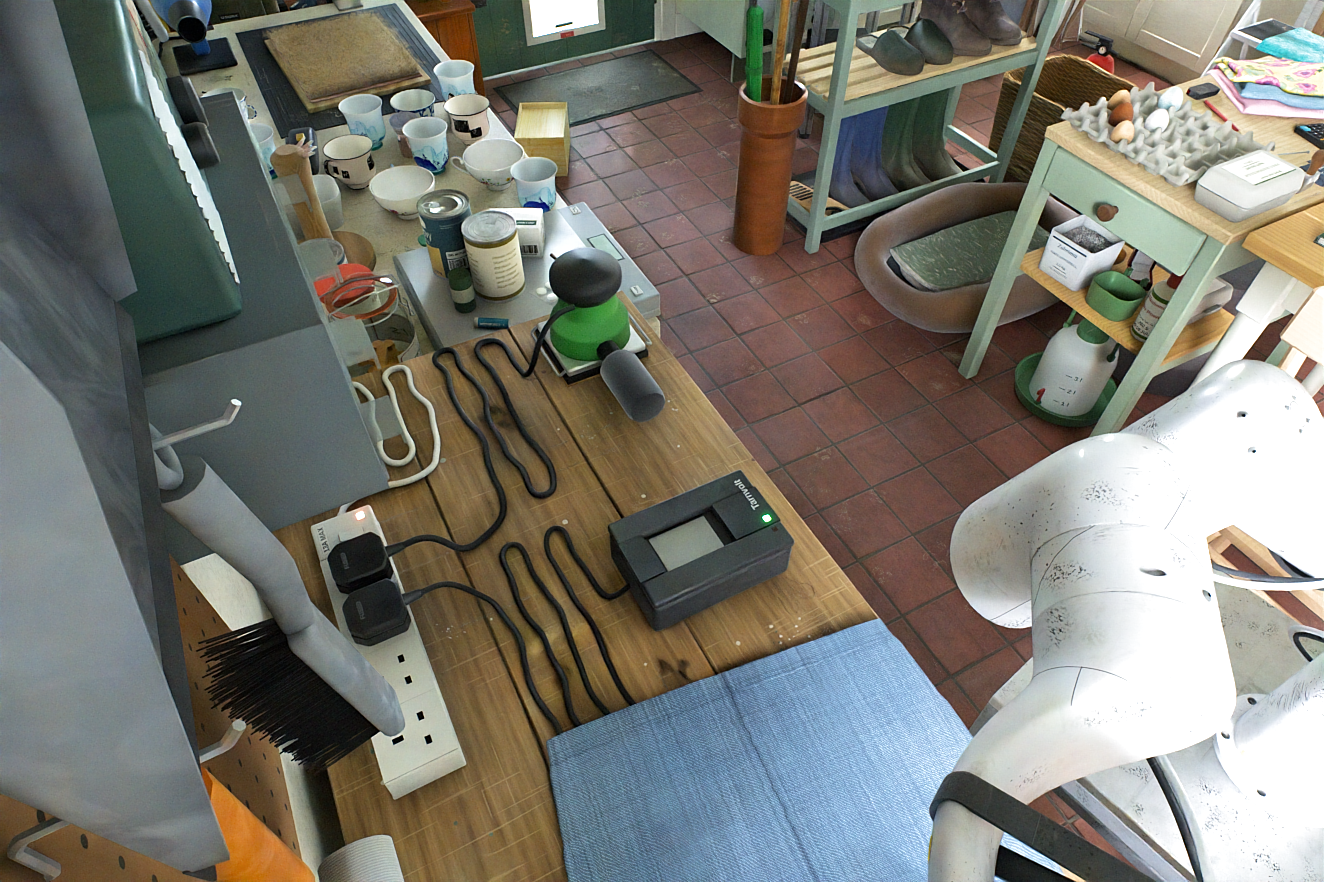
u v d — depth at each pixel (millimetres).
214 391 488
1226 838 767
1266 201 1492
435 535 797
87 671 139
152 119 402
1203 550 418
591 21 3542
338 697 473
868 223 2716
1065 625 401
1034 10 2541
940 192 2604
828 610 789
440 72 1645
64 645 134
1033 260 2013
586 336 968
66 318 273
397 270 1287
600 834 653
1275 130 1734
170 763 162
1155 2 3342
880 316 2452
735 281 2566
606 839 651
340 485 585
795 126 2333
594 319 962
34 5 249
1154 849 773
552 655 754
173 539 548
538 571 819
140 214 422
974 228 2570
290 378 506
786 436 2139
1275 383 496
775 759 691
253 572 376
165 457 330
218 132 640
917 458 2089
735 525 784
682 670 749
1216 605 403
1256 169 1505
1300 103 1750
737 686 734
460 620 784
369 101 1561
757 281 2566
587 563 825
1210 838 767
